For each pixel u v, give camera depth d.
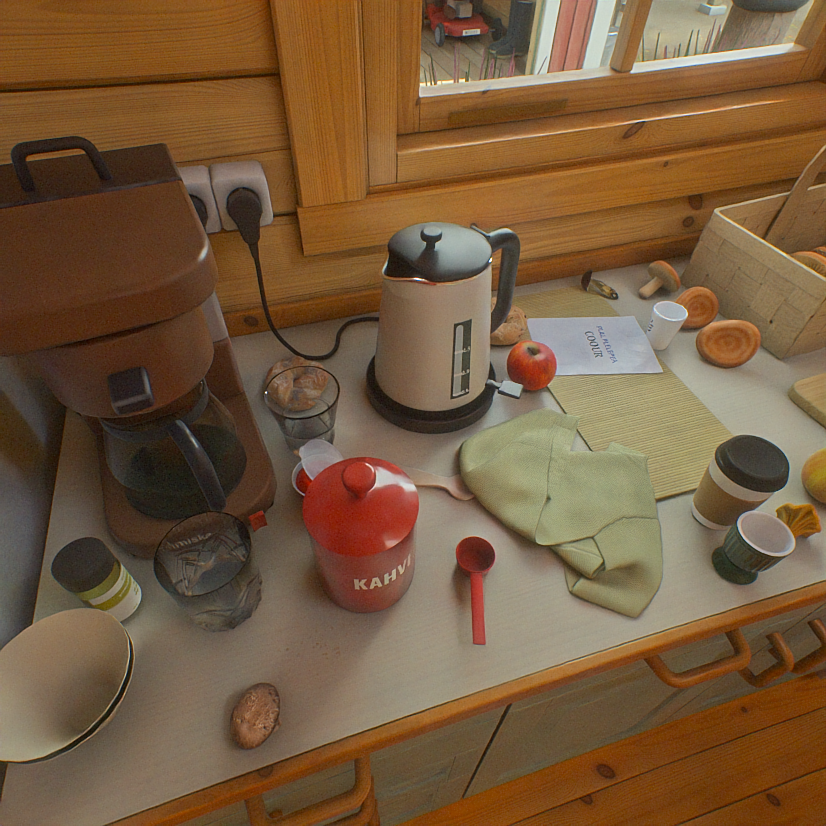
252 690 0.472
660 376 0.781
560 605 0.557
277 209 0.731
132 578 0.537
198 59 0.593
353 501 0.479
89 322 0.382
